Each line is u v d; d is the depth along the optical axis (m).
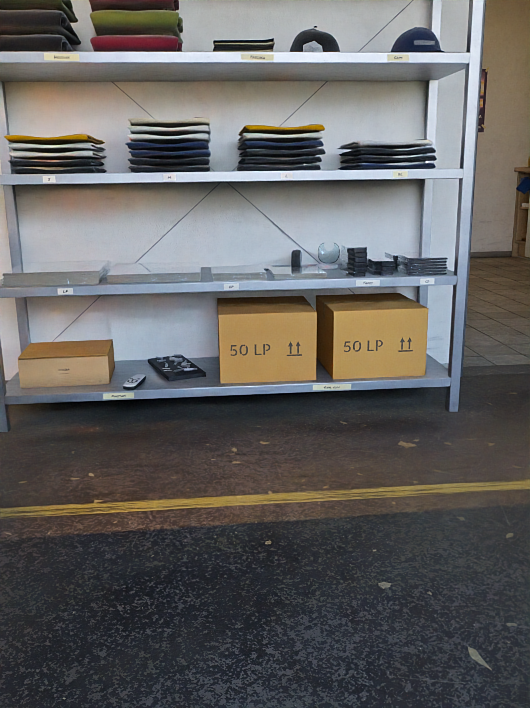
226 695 1.136
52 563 1.535
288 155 2.322
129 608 1.370
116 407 2.585
